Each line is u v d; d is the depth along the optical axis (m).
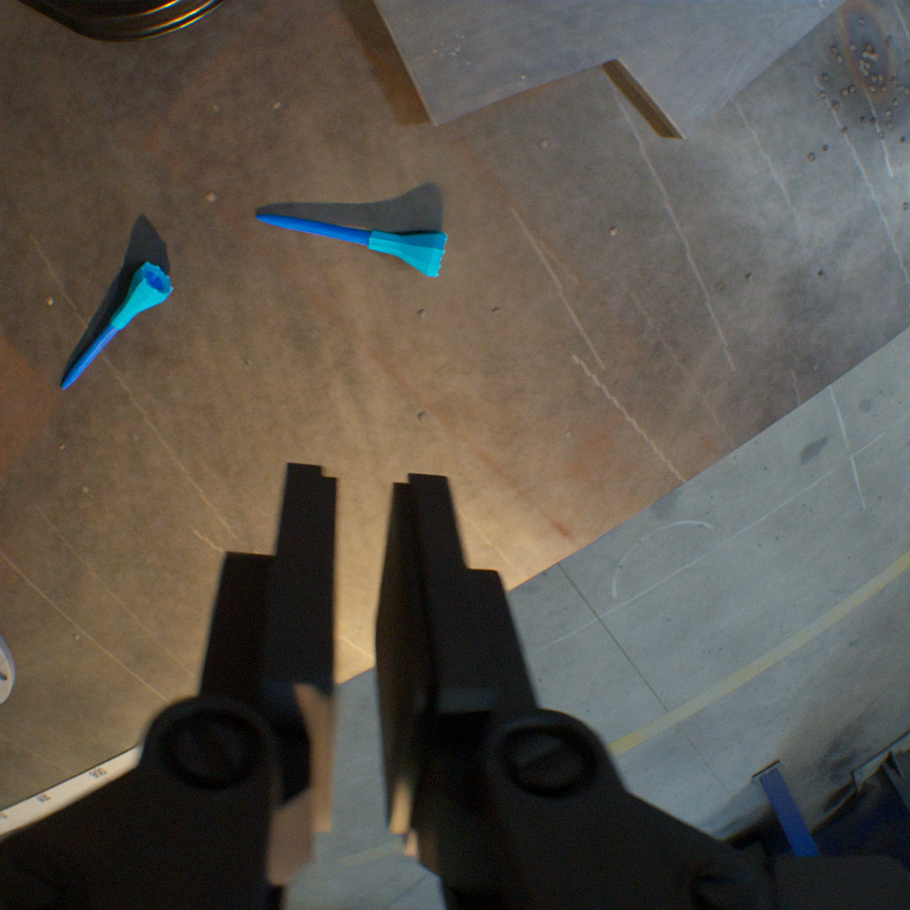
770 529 1.600
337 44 0.243
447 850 0.060
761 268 0.319
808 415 1.452
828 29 0.258
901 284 0.334
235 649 0.068
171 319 0.289
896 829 2.475
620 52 0.246
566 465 0.357
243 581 0.077
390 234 0.279
